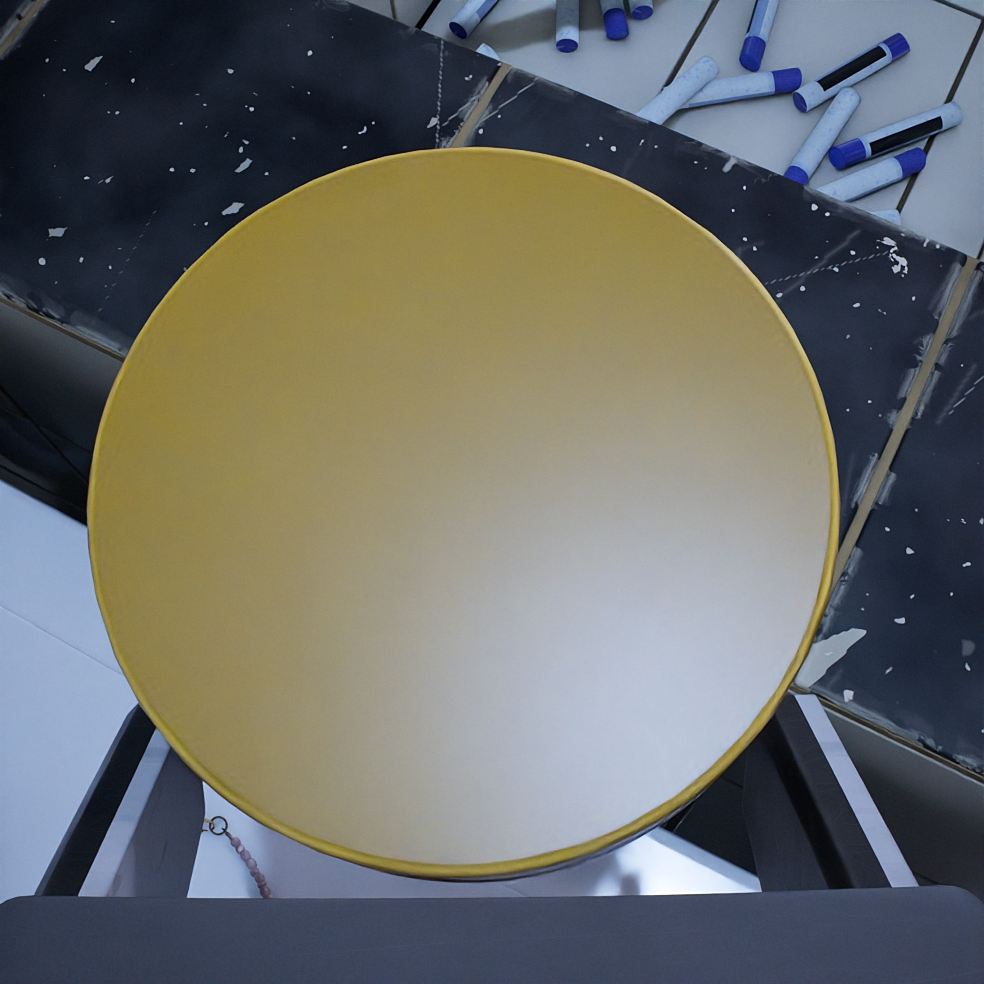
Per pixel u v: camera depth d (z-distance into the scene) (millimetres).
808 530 153
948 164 747
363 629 152
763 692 148
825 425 157
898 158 734
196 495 157
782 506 154
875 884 141
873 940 117
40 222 395
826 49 779
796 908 121
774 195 386
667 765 146
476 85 405
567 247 165
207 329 164
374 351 162
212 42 416
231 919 119
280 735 149
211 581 154
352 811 146
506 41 790
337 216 167
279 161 398
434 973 114
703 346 160
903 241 379
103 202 396
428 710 149
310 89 407
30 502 408
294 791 147
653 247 164
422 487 157
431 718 149
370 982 112
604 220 166
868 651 338
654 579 152
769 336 161
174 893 171
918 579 344
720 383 159
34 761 377
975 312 370
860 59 759
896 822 410
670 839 364
